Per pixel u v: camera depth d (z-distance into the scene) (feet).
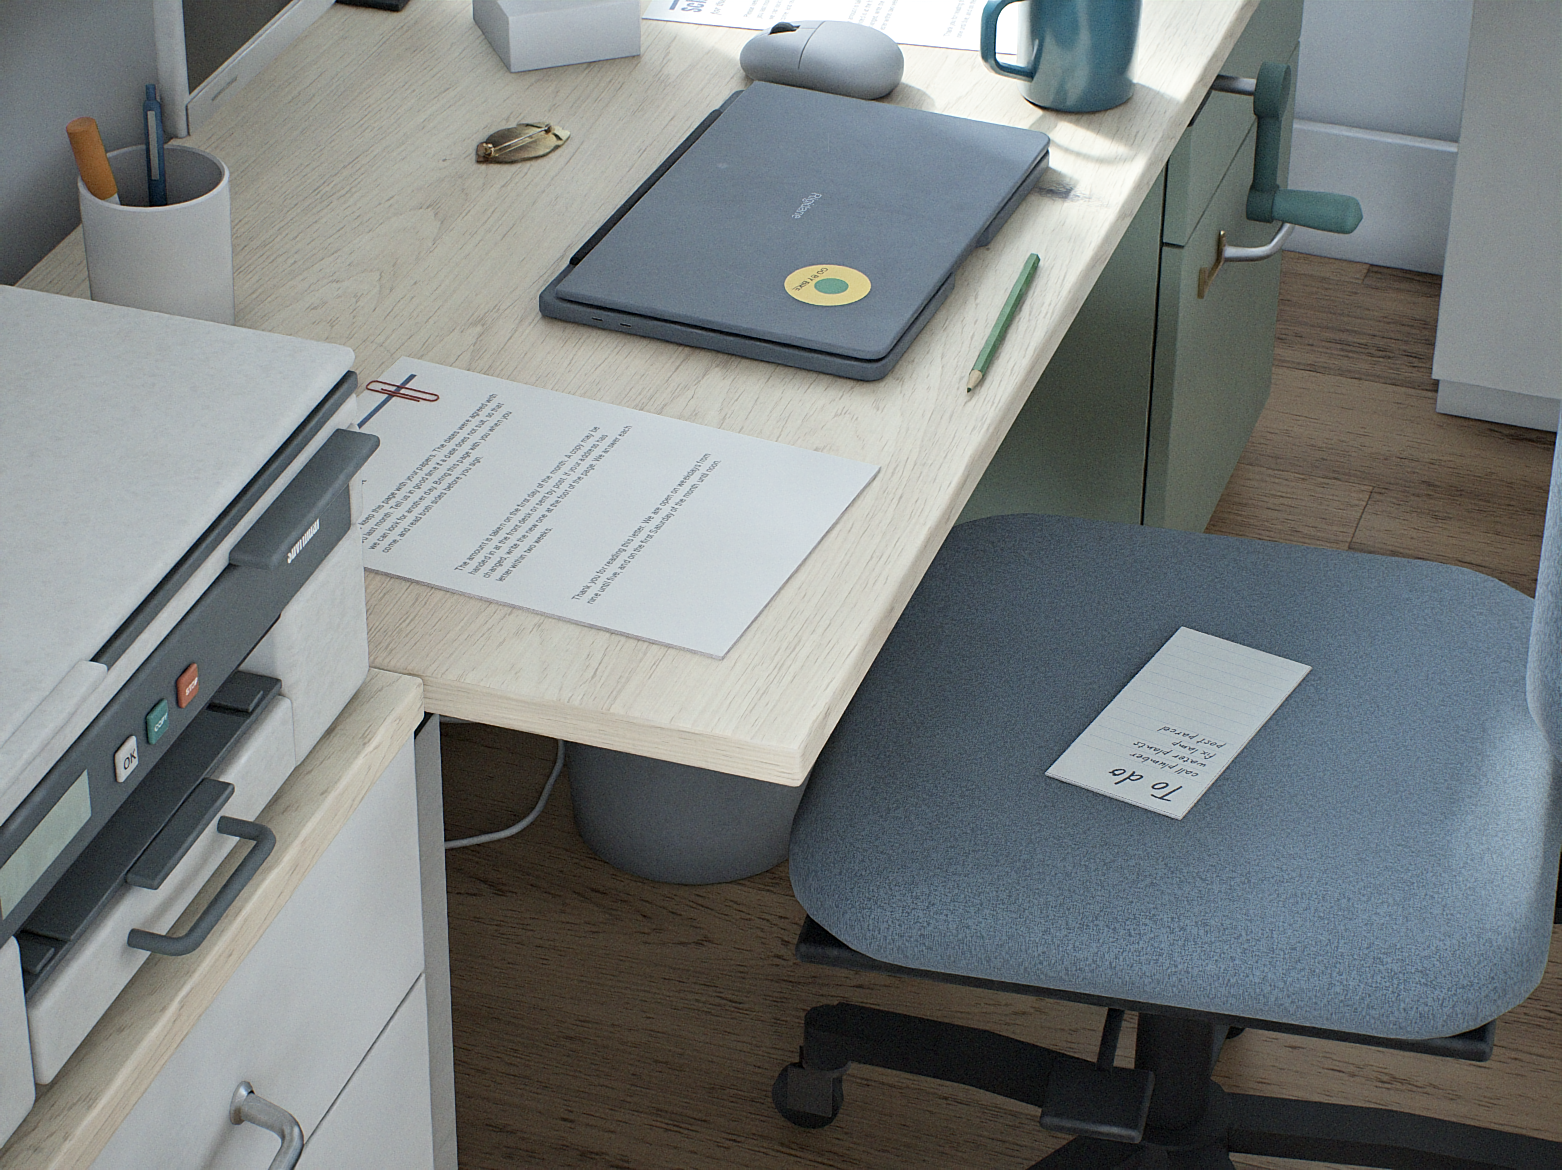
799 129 8.232
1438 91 12.675
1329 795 7.814
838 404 7.409
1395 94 12.728
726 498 7.105
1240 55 10.450
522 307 7.716
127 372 6.065
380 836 6.503
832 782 7.856
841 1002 9.182
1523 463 11.931
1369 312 12.725
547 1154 9.221
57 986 5.531
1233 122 10.530
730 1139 9.272
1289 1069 9.509
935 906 7.576
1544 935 7.556
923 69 8.651
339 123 8.395
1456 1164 8.659
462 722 10.673
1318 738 7.980
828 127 8.241
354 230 7.982
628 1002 9.700
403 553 6.937
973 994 9.740
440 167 8.225
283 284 7.785
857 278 7.677
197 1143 5.998
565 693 6.586
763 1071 9.483
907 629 8.324
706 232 7.837
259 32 7.725
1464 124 11.429
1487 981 7.436
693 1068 9.490
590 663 6.663
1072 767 7.871
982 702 8.077
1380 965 7.426
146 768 5.684
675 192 7.982
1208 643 8.256
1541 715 7.186
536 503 7.083
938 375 7.506
